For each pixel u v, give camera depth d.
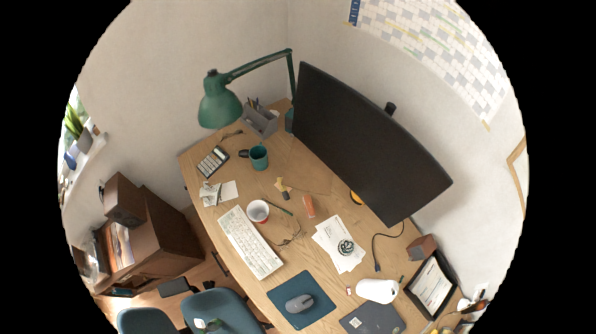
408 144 0.346
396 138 0.367
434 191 0.331
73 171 0.291
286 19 0.639
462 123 0.318
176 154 0.871
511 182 0.162
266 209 0.653
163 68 0.476
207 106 0.403
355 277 0.590
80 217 0.369
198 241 1.291
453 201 0.462
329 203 0.746
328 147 0.598
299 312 0.518
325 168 0.823
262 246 0.630
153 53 0.383
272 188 0.773
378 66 0.489
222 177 0.792
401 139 0.356
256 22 0.577
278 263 0.603
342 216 0.718
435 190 0.328
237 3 0.435
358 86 0.629
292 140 0.902
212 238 0.654
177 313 0.905
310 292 0.562
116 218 0.475
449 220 0.504
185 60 0.526
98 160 0.431
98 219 0.552
